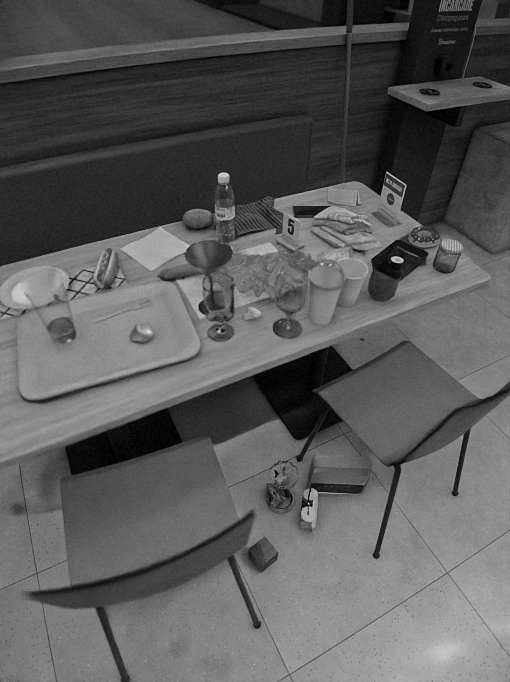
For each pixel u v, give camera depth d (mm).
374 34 1843
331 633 1280
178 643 1255
